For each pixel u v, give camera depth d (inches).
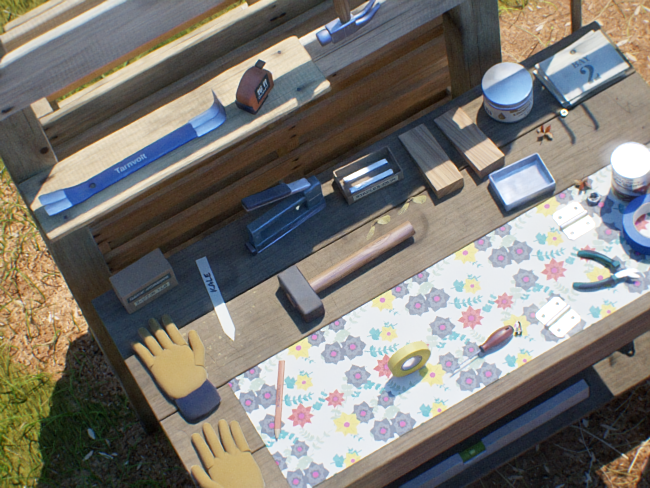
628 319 143.28
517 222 148.32
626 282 144.69
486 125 152.97
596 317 143.61
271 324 146.83
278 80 140.96
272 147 167.51
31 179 139.48
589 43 154.34
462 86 163.35
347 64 148.17
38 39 127.69
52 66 129.87
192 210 170.32
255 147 165.59
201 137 139.40
